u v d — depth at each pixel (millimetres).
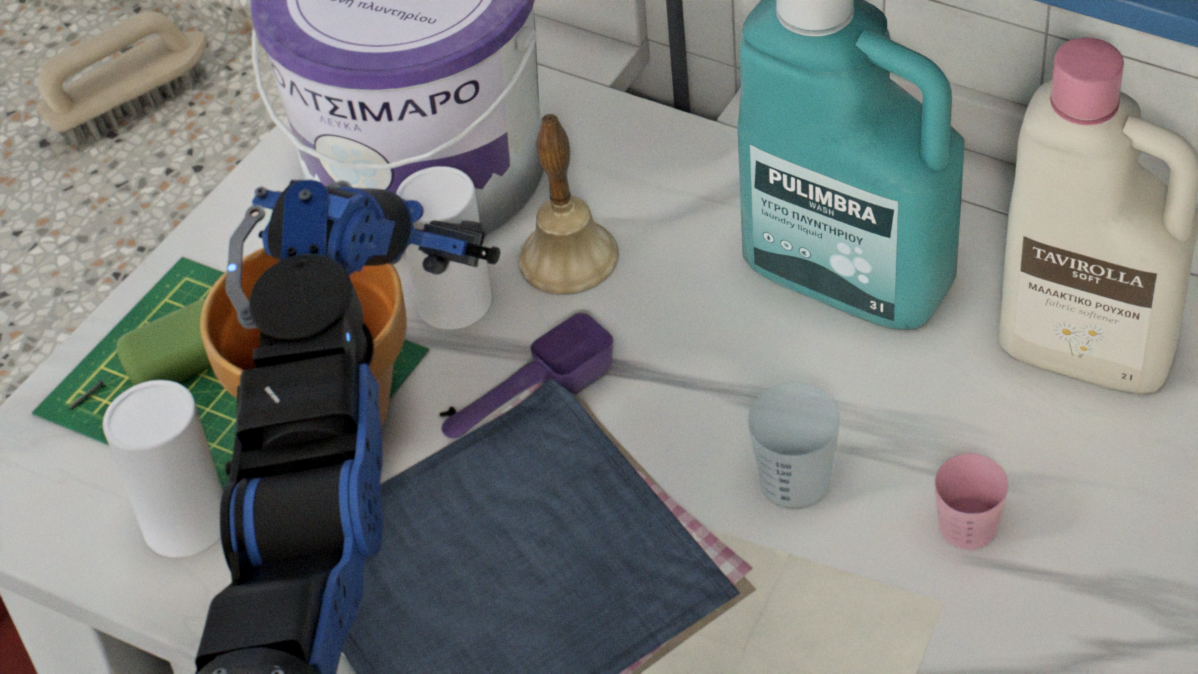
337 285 1265
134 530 1431
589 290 1622
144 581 1399
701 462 1494
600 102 1795
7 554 1412
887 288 1565
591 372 1535
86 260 1698
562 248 1607
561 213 1602
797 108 1490
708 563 1422
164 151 1803
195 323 1538
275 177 1708
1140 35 1627
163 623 1374
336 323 1252
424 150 1568
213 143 1812
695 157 1745
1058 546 1448
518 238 1663
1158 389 1563
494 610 1387
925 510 1468
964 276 1647
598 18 1851
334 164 1562
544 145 1551
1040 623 1398
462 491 1463
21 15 1976
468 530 1437
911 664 1369
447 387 1540
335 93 1521
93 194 1761
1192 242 1481
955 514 1411
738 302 1617
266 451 1219
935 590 1416
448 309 1569
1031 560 1438
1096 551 1445
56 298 1664
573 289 1616
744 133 1541
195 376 1537
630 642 1371
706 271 1642
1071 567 1434
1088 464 1505
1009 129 1725
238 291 1279
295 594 1089
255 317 1250
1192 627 1400
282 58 1521
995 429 1527
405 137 1554
